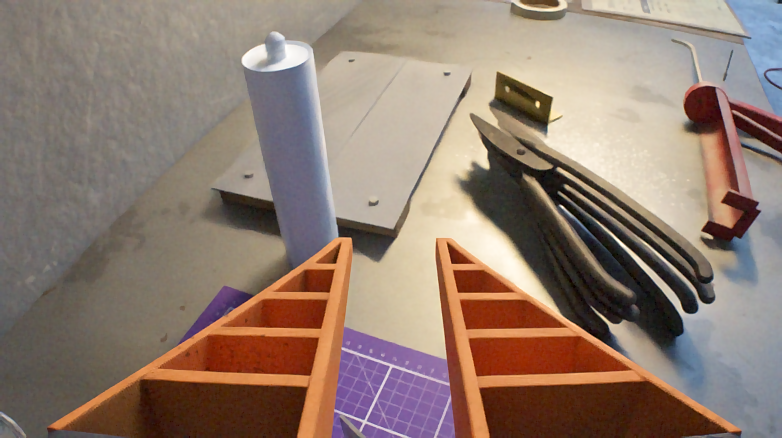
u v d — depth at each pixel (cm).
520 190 53.4
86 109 47.4
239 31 67.3
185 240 50.7
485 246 48.6
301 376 8.2
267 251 49.2
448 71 69.5
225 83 67.3
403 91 66.6
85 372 39.4
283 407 8.2
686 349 39.0
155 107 56.4
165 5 53.7
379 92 66.1
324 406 8.0
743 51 81.0
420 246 48.9
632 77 73.0
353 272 46.8
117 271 47.8
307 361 9.5
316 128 37.9
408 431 35.1
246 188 52.5
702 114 62.0
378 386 37.8
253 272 47.2
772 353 37.8
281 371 9.6
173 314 43.8
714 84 59.5
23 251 43.7
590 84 71.4
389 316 43.1
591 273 40.6
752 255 46.0
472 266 11.9
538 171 48.4
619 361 8.4
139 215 53.8
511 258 47.3
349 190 52.0
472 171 57.1
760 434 32.9
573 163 47.1
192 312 43.9
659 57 78.2
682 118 64.4
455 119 65.2
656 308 42.2
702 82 60.3
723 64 76.8
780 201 51.7
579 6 95.1
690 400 7.4
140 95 53.8
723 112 54.7
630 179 55.2
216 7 61.7
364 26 89.3
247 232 51.2
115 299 45.2
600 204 45.6
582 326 41.4
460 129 63.5
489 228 50.4
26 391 37.8
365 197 51.1
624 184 54.6
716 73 74.3
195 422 8.4
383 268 47.1
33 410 36.6
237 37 67.2
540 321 10.2
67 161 46.6
